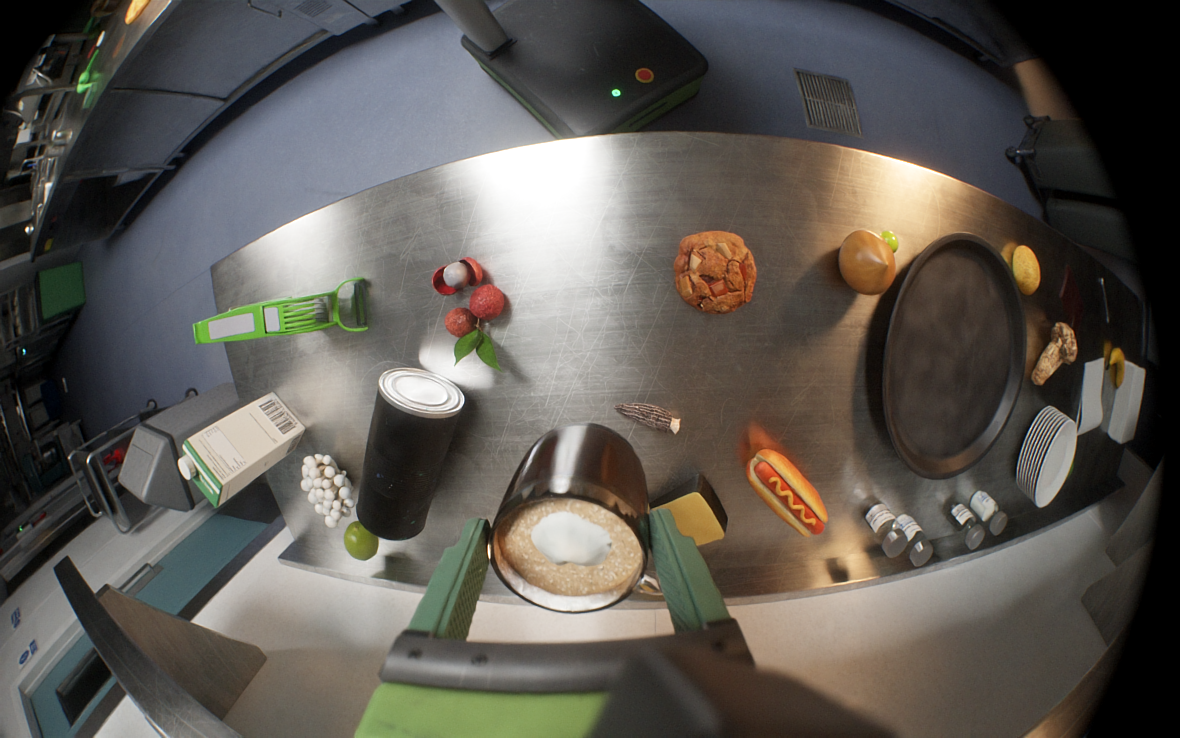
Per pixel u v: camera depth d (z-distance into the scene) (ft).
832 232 1.048
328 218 1.402
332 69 3.335
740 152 1.023
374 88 3.446
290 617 1.730
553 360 1.479
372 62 3.270
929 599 1.132
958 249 0.855
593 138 1.117
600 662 0.331
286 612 1.764
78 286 5.914
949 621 0.964
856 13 1.623
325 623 1.704
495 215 1.298
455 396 1.512
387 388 1.360
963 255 0.856
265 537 2.445
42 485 6.949
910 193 0.862
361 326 1.578
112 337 6.482
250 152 3.987
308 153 3.926
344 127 3.722
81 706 1.928
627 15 2.088
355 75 3.370
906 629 1.066
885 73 1.975
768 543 1.601
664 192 1.151
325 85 3.454
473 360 1.542
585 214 1.240
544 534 0.676
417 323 1.525
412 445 1.384
